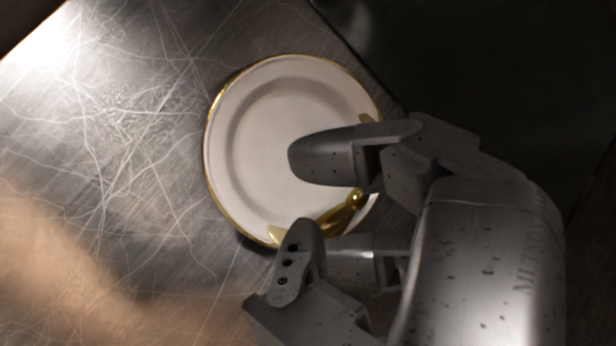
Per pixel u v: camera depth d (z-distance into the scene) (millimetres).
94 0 253
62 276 249
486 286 98
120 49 259
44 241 246
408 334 101
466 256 105
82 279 253
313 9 307
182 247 275
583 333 424
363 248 203
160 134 269
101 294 258
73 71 250
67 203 250
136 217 264
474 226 111
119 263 261
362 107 303
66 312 250
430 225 117
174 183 273
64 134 249
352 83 298
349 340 125
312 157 179
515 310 93
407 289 108
